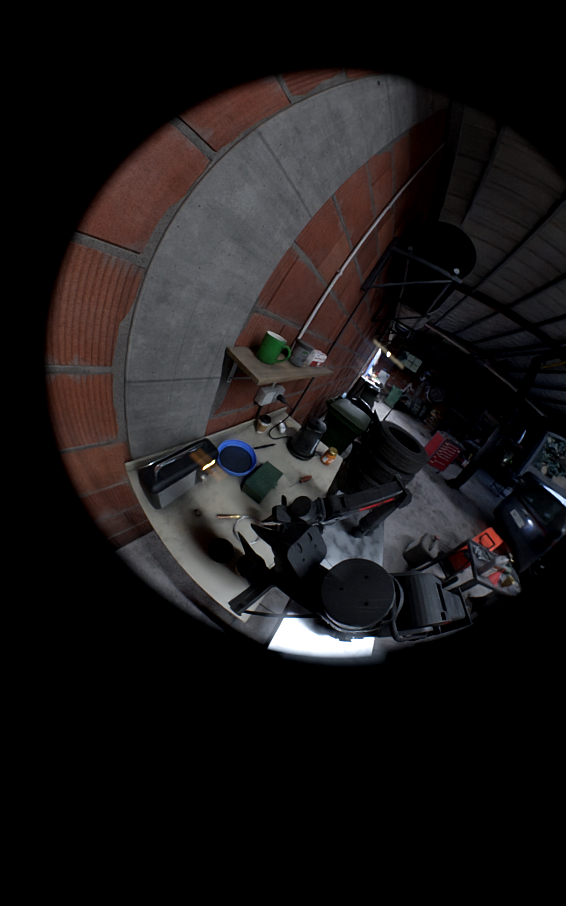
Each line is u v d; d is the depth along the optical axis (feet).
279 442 2.670
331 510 1.136
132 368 0.660
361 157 1.066
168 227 0.488
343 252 2.232
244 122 0.312
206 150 0.337
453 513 6.310
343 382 9.622
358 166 1.150
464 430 13.127
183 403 1.218
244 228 0.893
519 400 8.208
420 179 2.392
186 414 1.300
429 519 5.396
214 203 0.605
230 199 0.663
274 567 0.325
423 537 3.435
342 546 1.437
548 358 6.524
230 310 1.249
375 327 8.259
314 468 2.544
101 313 0.378
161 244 0.510
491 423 13.253
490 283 9.010
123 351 0.591
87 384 0.369
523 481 7.983
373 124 0.739
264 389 2.483
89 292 0.265
